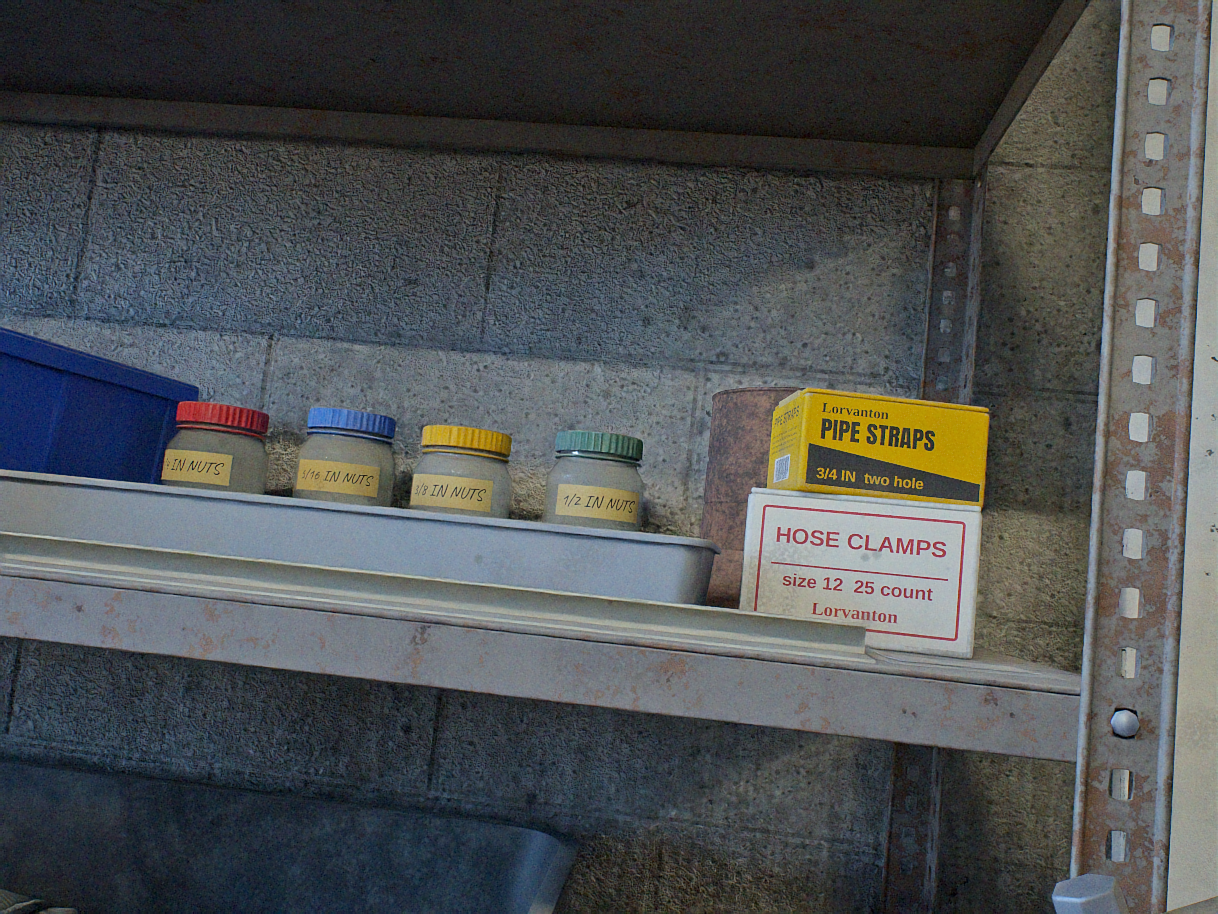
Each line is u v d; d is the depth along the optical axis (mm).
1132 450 464
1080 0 659
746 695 472
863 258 969
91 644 504
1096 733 453
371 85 940
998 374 947
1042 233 956
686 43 808
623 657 479
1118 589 459
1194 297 467
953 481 617
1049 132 965
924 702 464
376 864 881
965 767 914
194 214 1038
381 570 583
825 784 923
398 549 582
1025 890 898
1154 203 827
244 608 499
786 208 981
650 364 980
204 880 885
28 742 999
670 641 485
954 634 590
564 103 936
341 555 586
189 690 987
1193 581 760
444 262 1008
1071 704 458
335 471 854
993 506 934
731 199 987
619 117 953
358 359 1005
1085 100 965
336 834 889
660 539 558
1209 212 822
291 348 1013
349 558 586
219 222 1035
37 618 508
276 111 1009
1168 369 467
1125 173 478
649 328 982
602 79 882
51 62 962
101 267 1042
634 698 477
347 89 954
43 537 564
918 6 724
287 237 1026
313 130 1003
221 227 1034
